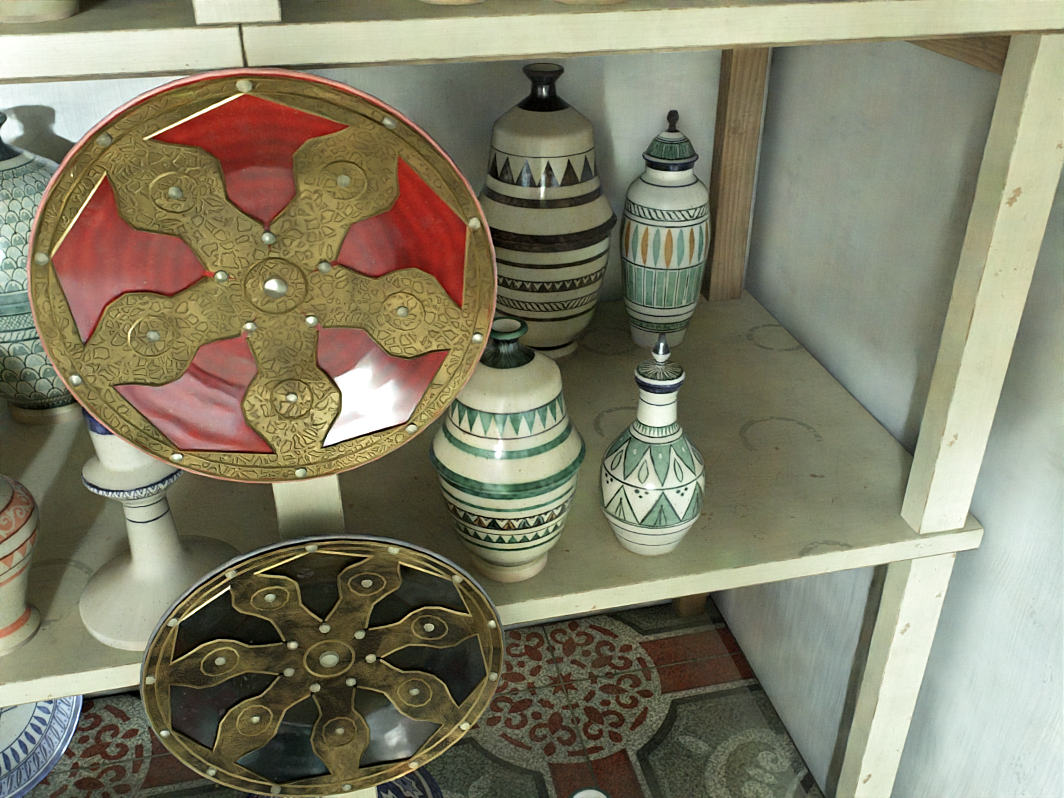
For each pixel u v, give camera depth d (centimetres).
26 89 106.7
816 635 131.0
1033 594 87.9
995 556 92.5
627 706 148.4
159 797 134.6
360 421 68.8
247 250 61.5
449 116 118.4
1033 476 86.1
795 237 123.9
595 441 105.4
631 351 123.0
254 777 81.9
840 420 109.1
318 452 68.6
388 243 63.6
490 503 78.6
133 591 80.6
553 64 107.2
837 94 110.3
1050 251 81.0
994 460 91.1
